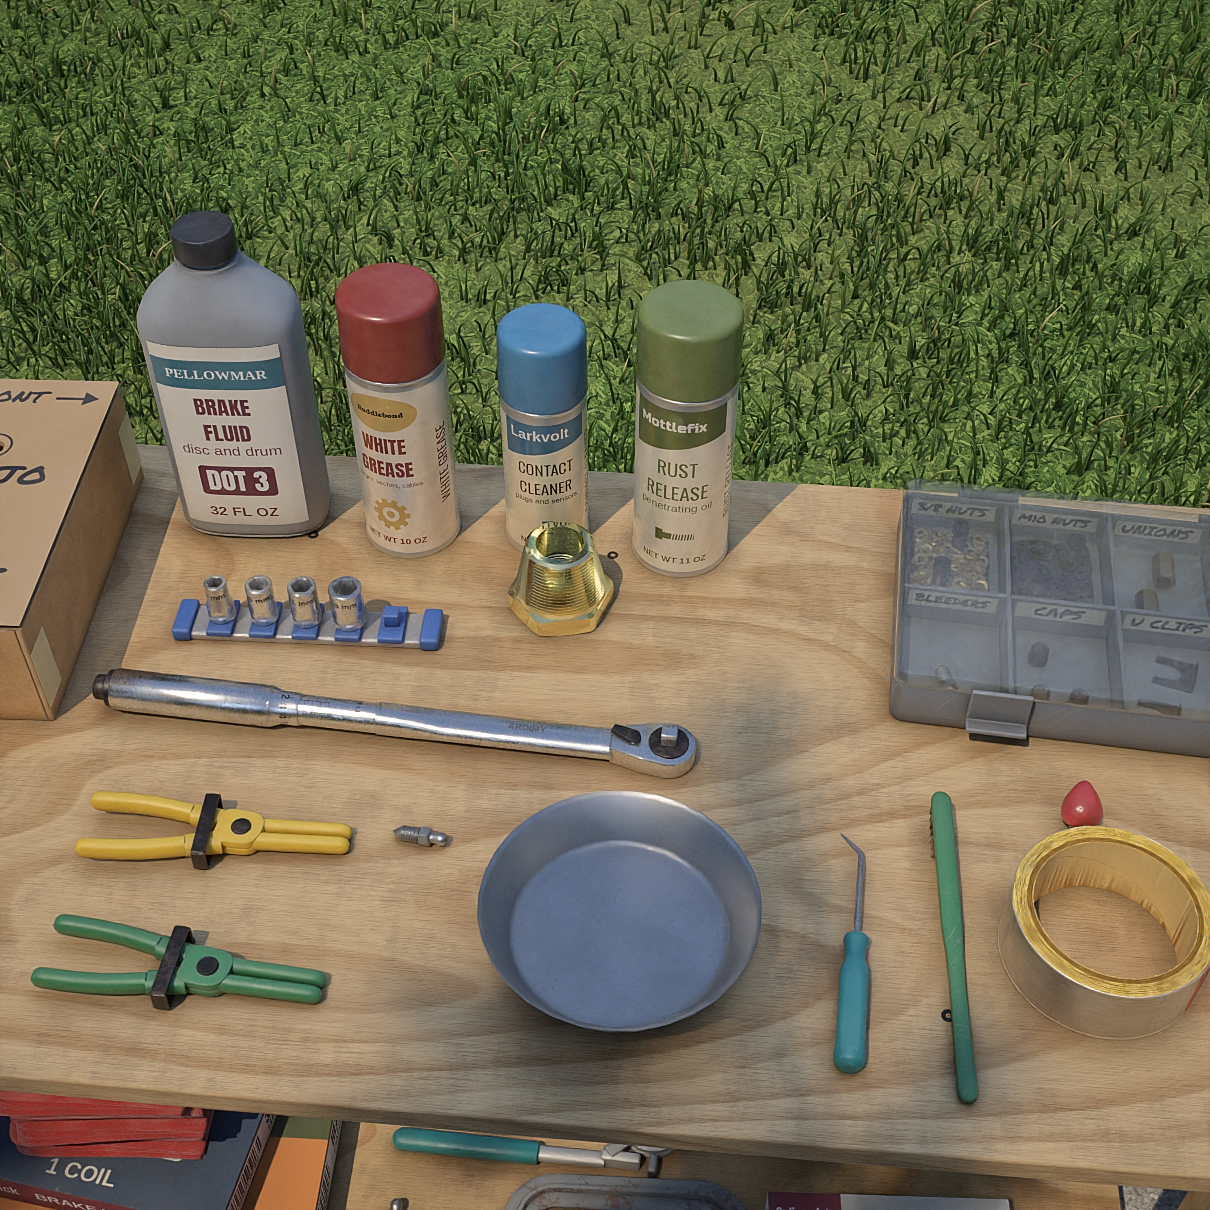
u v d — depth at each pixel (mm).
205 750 960
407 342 956
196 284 953
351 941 867
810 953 862
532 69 3203
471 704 987
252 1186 1317
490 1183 1370
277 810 929
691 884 877
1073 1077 811
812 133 3016
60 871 898
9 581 941
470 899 886
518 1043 824
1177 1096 804
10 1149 1297
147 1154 1292
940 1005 840
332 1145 1365
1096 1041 826
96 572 1043
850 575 1069
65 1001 840
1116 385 2472
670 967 840
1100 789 942
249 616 1031
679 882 878
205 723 975
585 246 2693
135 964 856
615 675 1004
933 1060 818
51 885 891
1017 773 950
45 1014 834
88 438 1034
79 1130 1260
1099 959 860
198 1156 1292
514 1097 803
